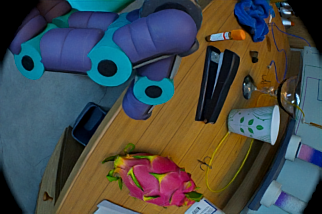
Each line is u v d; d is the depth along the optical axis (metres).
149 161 0.190
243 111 0.290
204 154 0.314
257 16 0.267
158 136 0.244
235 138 0.367
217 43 0.263
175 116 0.251
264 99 0.423
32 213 0.796
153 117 0.231
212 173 0.351
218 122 0.312
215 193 0.394
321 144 0.249
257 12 0.262
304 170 0.265
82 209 0.201
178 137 0.265
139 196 0.180
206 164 0.297
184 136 0.271
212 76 0.261
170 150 0.263
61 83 0.833
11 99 0.634
